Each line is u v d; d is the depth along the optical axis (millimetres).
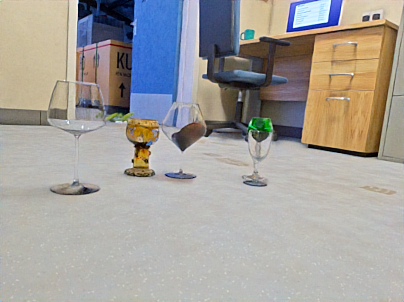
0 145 1174
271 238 510
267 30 3098
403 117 1630
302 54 2630
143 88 3328
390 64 1743
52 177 778
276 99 2859
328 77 1892
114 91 4500
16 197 606
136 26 3413
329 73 1887
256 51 2663
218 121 2924
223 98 2919
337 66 1845
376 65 1671
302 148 1993
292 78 2719
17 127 1832
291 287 370
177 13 2763
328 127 1902
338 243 512
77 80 4819
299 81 2665
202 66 2719
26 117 1992
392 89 1668
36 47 1961
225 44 2013
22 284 330
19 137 1427
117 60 4451
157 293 336
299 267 420
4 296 309
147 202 641
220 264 410
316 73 1954
